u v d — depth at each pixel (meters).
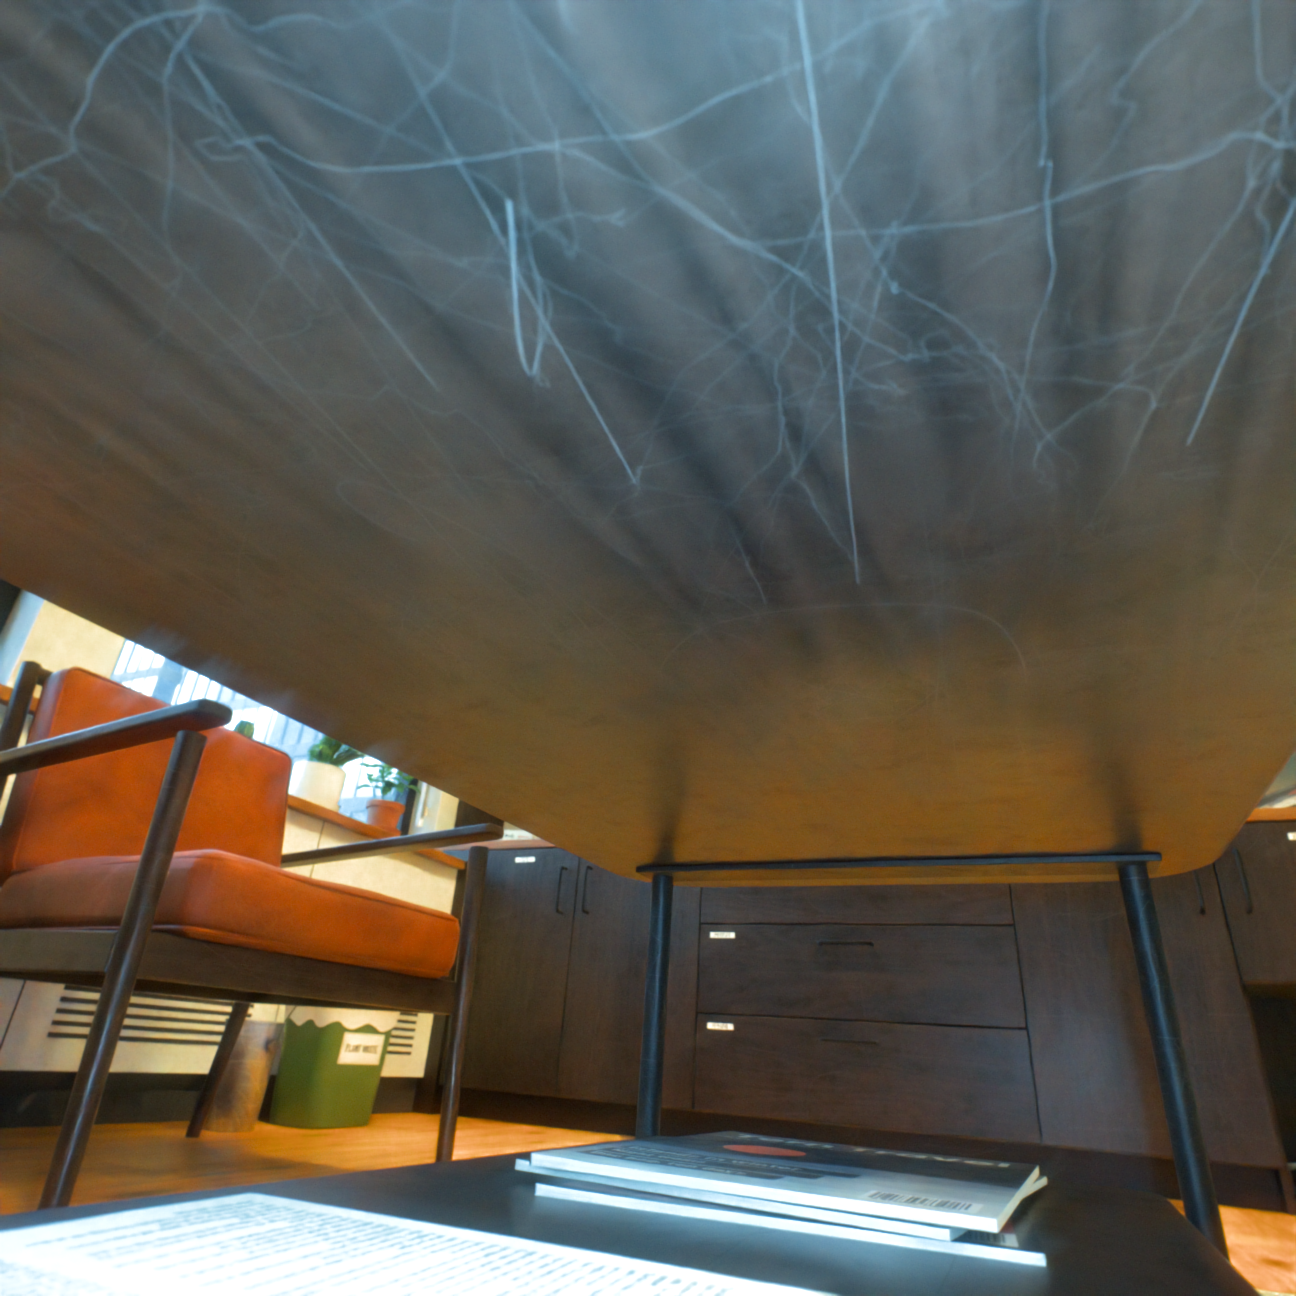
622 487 0.277
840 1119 2.083
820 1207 0.345
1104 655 0.361
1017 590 0.318
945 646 0.364
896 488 0.268
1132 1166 1.869
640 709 0.453
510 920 2.716
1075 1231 0.386
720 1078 2.241
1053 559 0.298
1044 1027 1.992
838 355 0.220
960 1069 2.025
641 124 0.169
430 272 0.205
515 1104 2.514
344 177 0.184
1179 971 1.931
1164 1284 0.291
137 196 0.191
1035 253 0.189
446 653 0.405
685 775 0.553
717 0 0.148
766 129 0.168
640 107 0.166
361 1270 0.207
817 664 0.388
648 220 0.188
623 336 0.219
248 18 0.156
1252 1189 1.773
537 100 0.166
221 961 1.095
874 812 0.602
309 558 0.332
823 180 0.177
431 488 0.285
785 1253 0.295
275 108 0.171
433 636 0.389
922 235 0.187
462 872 2.874
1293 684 0.374
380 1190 0.358
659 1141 0.506
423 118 0.171
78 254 0.207
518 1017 2.557
